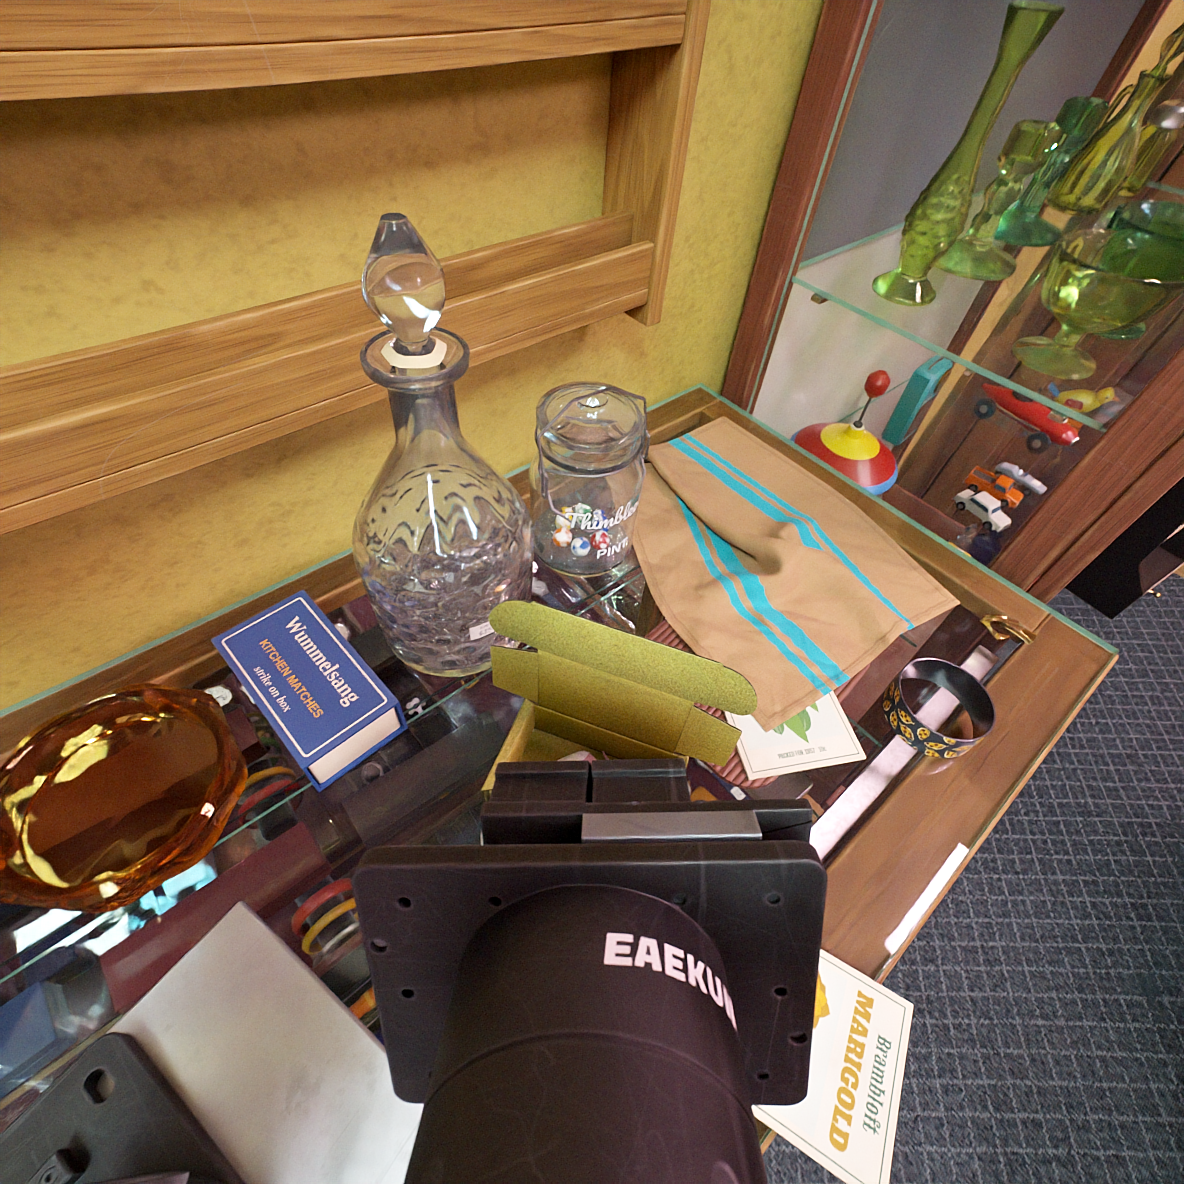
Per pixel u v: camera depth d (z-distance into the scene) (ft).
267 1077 0.926
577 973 0.364
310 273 1.195
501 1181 0.277
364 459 1.548
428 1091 0.363
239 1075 0.926
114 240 0.984
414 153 1.186
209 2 0.756
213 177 1.014
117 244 0.989
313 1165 0.872
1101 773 4.829
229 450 1.098
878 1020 1.037
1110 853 4.438
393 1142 0.889
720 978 0.419
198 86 0.791
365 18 0.857
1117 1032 3.767
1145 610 5.950
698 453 1.973
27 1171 0.836
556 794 0.515
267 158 1.044
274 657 1.281
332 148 1.095
